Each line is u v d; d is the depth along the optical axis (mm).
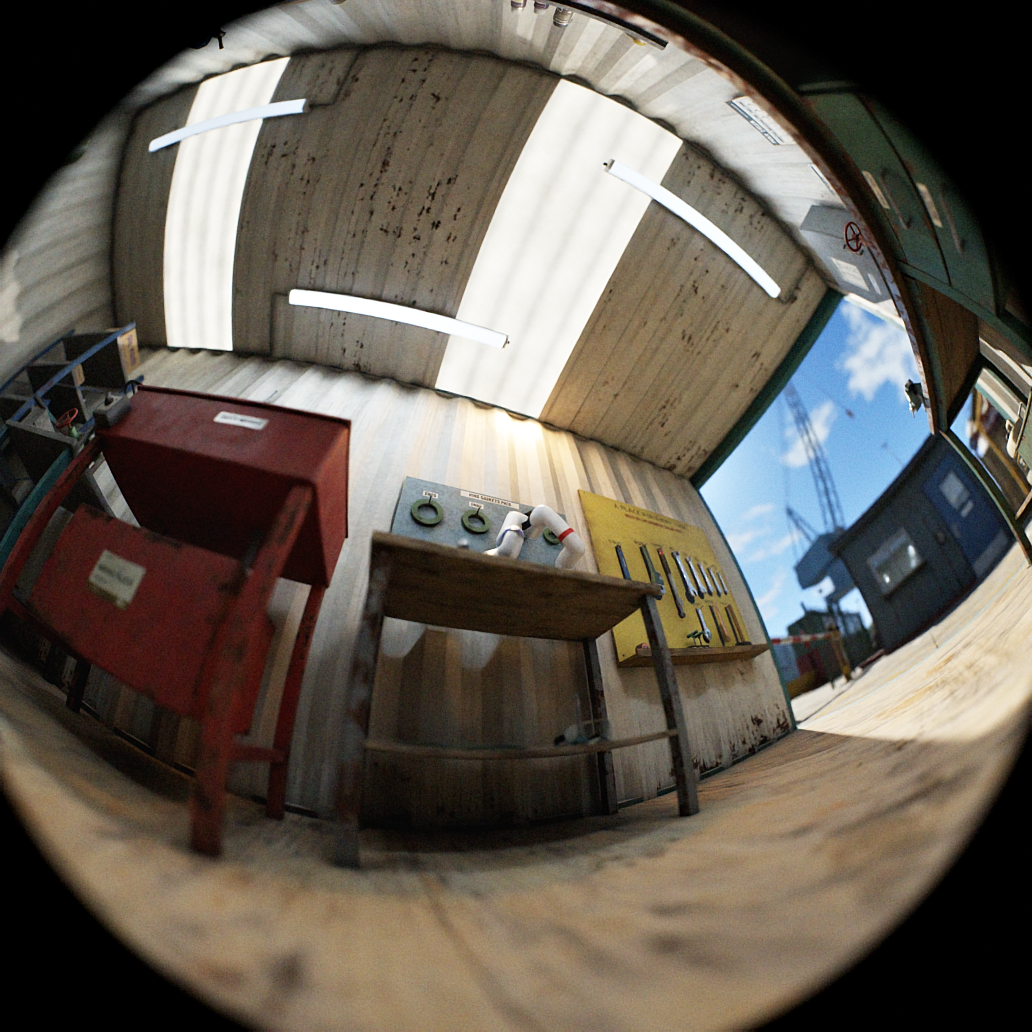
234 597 480
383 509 1342
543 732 987
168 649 332
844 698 1361
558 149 966
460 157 1014
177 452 496
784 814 265
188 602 400
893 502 2924
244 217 997
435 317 1715
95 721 296
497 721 948
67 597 228
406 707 891
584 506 1833
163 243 838
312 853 305
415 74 506
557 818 756
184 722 528
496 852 471
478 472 1780
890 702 462
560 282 1636
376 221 1262
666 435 2485
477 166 1059
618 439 2542
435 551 766
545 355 2005
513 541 1191
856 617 5944
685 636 1445
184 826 176
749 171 722
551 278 1622
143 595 352
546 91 643
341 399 1762
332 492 752
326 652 906
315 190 1017
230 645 358
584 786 854
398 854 409
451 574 837
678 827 443
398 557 778
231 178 732
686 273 1483
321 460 641
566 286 1643
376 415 1760
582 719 1030
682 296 1624
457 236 1407
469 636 1148
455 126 841
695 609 1608
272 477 581
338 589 1070
